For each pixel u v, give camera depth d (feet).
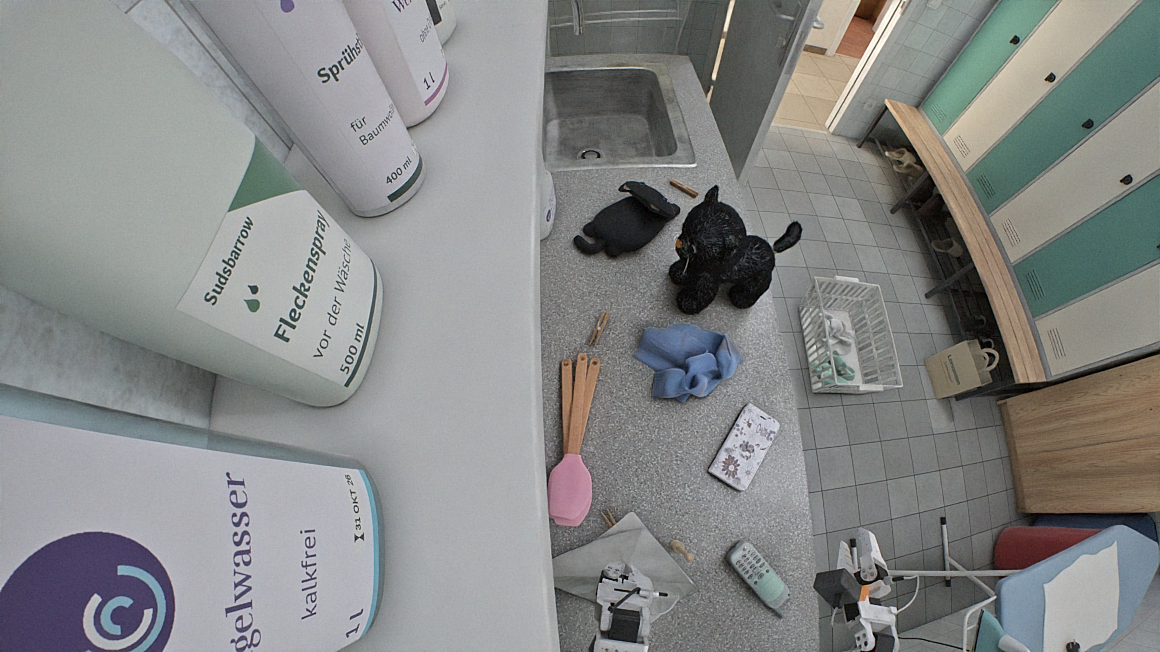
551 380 2.067
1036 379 3.926
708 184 2.399
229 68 0.420
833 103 6.857
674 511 1.932
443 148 0.633
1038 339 4.037
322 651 0.319
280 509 0.282
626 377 2.077
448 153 0.630
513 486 0.499
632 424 2.024
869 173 6.315
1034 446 4.443
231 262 0.248
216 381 0.523
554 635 0.484
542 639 0.457
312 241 0.358
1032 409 4.458
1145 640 1.868
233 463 0.244
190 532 0.182
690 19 4.325
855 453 5.033
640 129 3.226
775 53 3.004
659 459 1.988
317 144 0.405
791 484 1.969
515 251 0.576
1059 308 3.584
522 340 0.543
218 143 0.203
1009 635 1.835
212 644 0.180
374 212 0.579
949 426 5.154
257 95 0.305
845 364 5.098
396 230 0.587
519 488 0.499
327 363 0.424
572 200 2.338
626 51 4.934
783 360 2.120
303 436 0.506
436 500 0.492
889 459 5.021
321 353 0.408
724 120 5.119
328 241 0.390
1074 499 3.667
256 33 0.224
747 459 1.941
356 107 0.390
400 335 0.543
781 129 6.475
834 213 5.983
